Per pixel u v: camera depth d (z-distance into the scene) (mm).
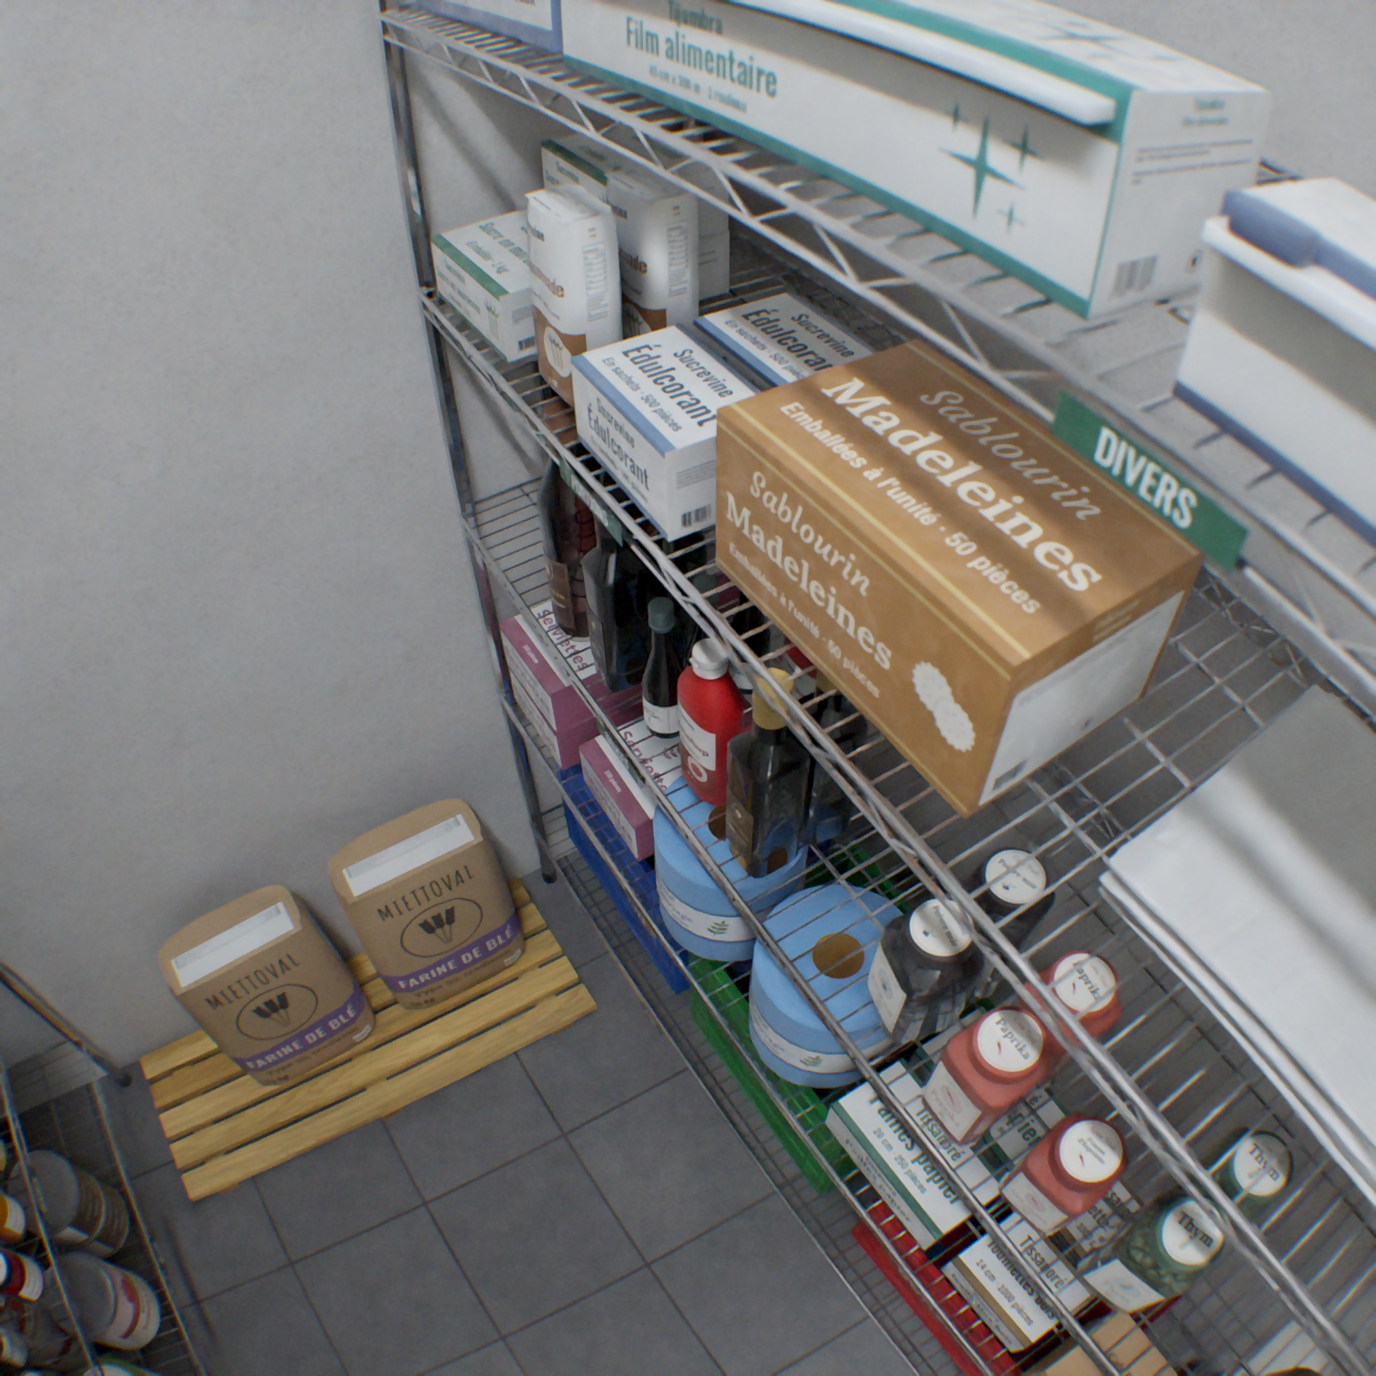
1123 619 608
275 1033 1673
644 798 1465
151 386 1062
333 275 1110
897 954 857
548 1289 1619
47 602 1150
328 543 1370
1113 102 325
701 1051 1938
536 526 1570
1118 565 610
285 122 941
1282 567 778
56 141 794
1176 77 344
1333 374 294
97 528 1134
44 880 1427
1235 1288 1211
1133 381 839
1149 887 577
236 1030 1604
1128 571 607
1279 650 816
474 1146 1798
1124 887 601
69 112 781
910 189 446
